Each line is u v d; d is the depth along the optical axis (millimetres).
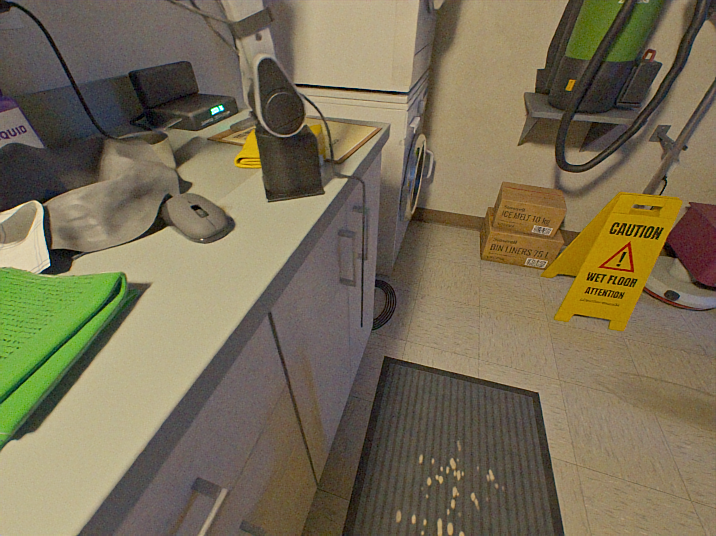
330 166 568
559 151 1234
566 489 950
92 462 205
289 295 431
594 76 1116
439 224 2052
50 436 217
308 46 1076
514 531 869
